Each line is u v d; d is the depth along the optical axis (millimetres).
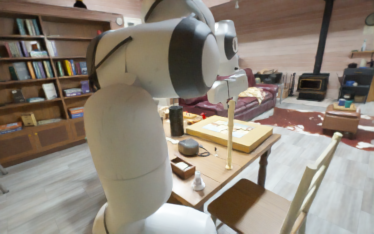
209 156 981
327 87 4995
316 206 1548
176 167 835
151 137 231
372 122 3228
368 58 4297
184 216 335
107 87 228
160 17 279
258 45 5997
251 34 6063
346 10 4346
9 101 2545
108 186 246
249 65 6393
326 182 1824
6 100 2521
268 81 4669
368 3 4072
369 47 4239
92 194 1847
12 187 2029
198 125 1307
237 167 870
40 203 1765
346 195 1646
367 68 4122
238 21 6076
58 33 2762
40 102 2536
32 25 2361
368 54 4280
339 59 4667
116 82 242
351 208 1509
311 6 4643
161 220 331
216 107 2769
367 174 1905
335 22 4537
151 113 231
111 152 216
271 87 4110
